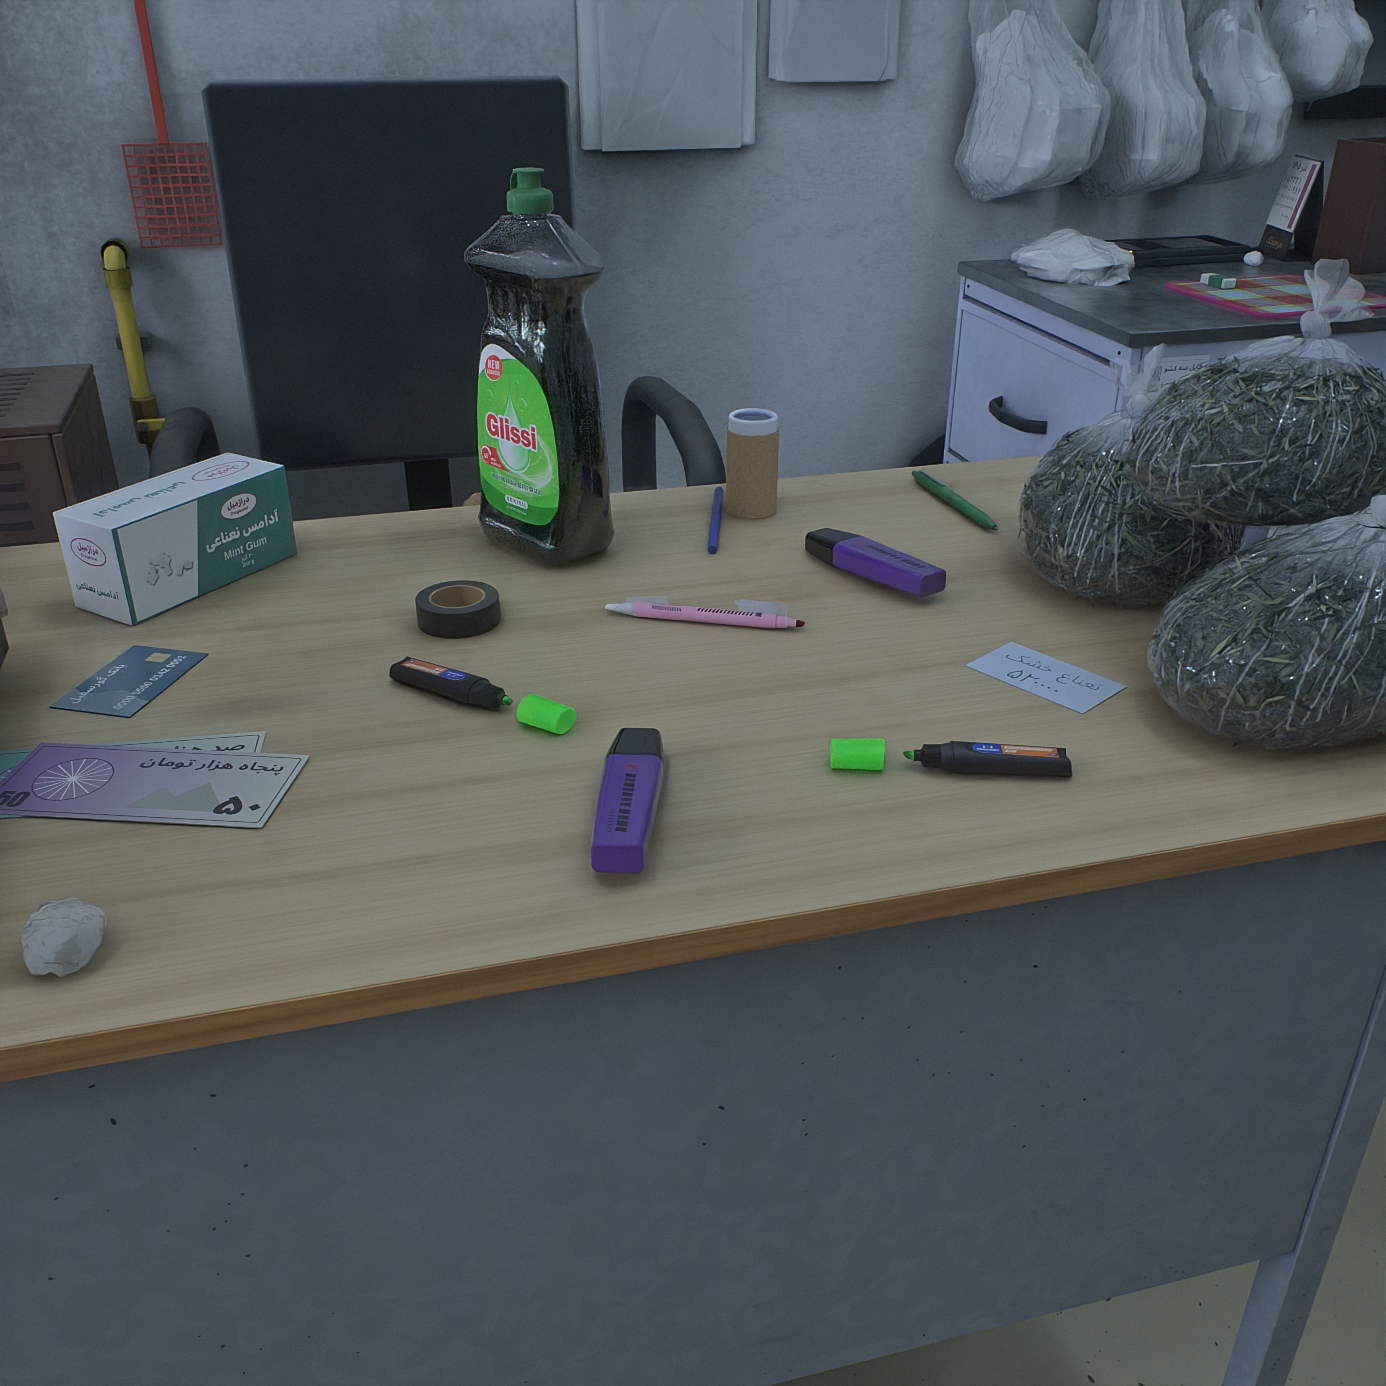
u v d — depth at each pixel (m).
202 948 0.582
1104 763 0.723
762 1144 0.709
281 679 0.809
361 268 1.607
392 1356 0.710
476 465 1.908
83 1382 0.659
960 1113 0.740
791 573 0.957
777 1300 0.775
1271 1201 0.864
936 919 0.665
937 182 1.893
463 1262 0.691
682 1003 0.647
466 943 0.585
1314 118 1.979
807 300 1.923
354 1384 0.712
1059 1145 0.777
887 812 0.679
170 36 1.567
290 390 1.638
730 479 1.049
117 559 0.852
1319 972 0.766
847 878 0.629
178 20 1.561
